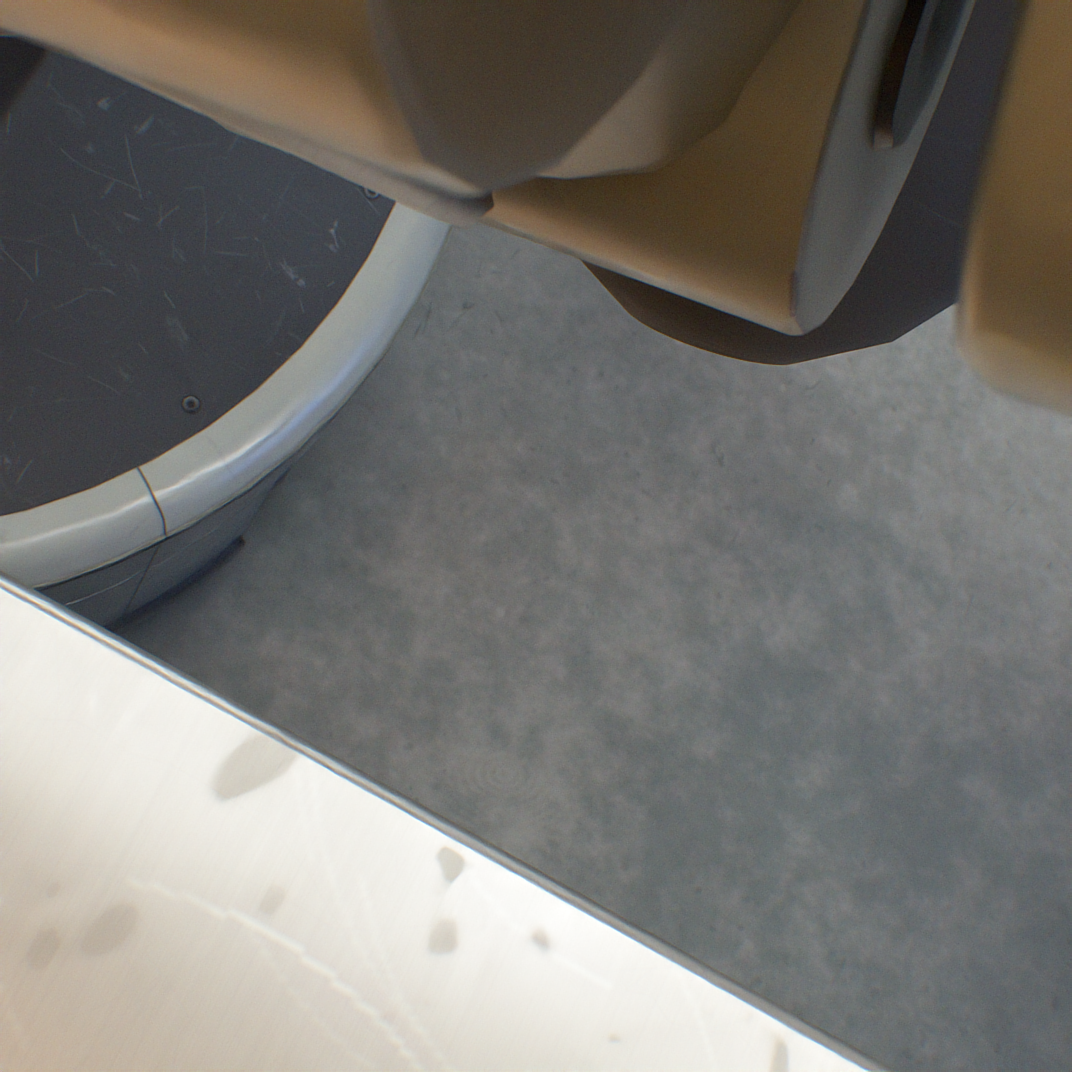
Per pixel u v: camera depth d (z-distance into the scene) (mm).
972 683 1365
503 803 1264
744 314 72
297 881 312
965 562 1385
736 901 1287
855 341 108
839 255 73
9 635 310
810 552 1357
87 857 305
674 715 1306
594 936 322
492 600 1293
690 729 1306
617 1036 319
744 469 1360
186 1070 301
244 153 1035
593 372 1348
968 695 1362
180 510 990
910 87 71
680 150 65
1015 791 1354
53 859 304
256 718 317
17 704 308
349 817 316
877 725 1340
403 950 314
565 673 1294
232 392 1003
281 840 313
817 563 1357
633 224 69
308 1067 306
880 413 1395
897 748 1340
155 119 1027
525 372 1336
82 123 1017
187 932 306
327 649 1259
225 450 997
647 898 1273
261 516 1268
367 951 312
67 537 969
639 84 60
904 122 72
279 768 315
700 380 1367
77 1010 300
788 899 1296
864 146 70
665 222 68
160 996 303
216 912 308
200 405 998
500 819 1261
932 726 1350
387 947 313
